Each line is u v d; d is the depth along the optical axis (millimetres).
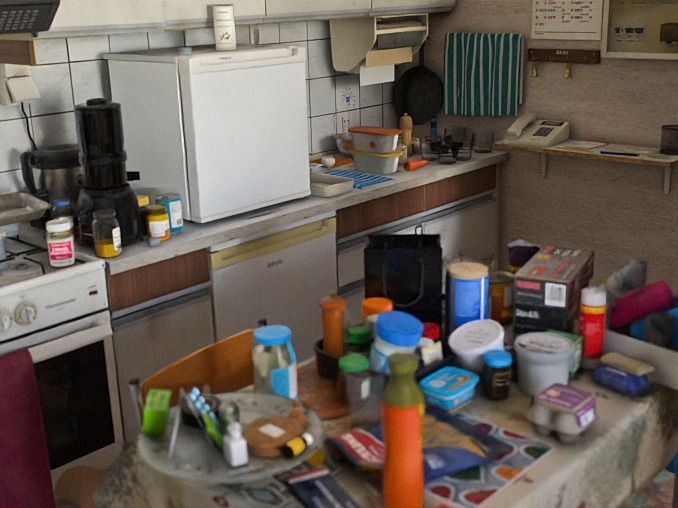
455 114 3905
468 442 1552
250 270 2794
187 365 1917
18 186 2796
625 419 1670
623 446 1662
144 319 2521
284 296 2929
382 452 1523
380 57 3594
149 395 1550
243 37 3357
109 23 2557
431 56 3920
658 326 1797
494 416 1693
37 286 2234
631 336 1922
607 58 3367
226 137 2703
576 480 1538
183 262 2596
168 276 2564
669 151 3171
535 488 1450
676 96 3222
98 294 2371
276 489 1467
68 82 2858
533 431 1632
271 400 1644
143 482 1610
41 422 2234
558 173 3625
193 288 2634
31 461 2235
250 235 2765
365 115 3949
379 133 3311
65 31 2484
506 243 3880
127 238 2508
